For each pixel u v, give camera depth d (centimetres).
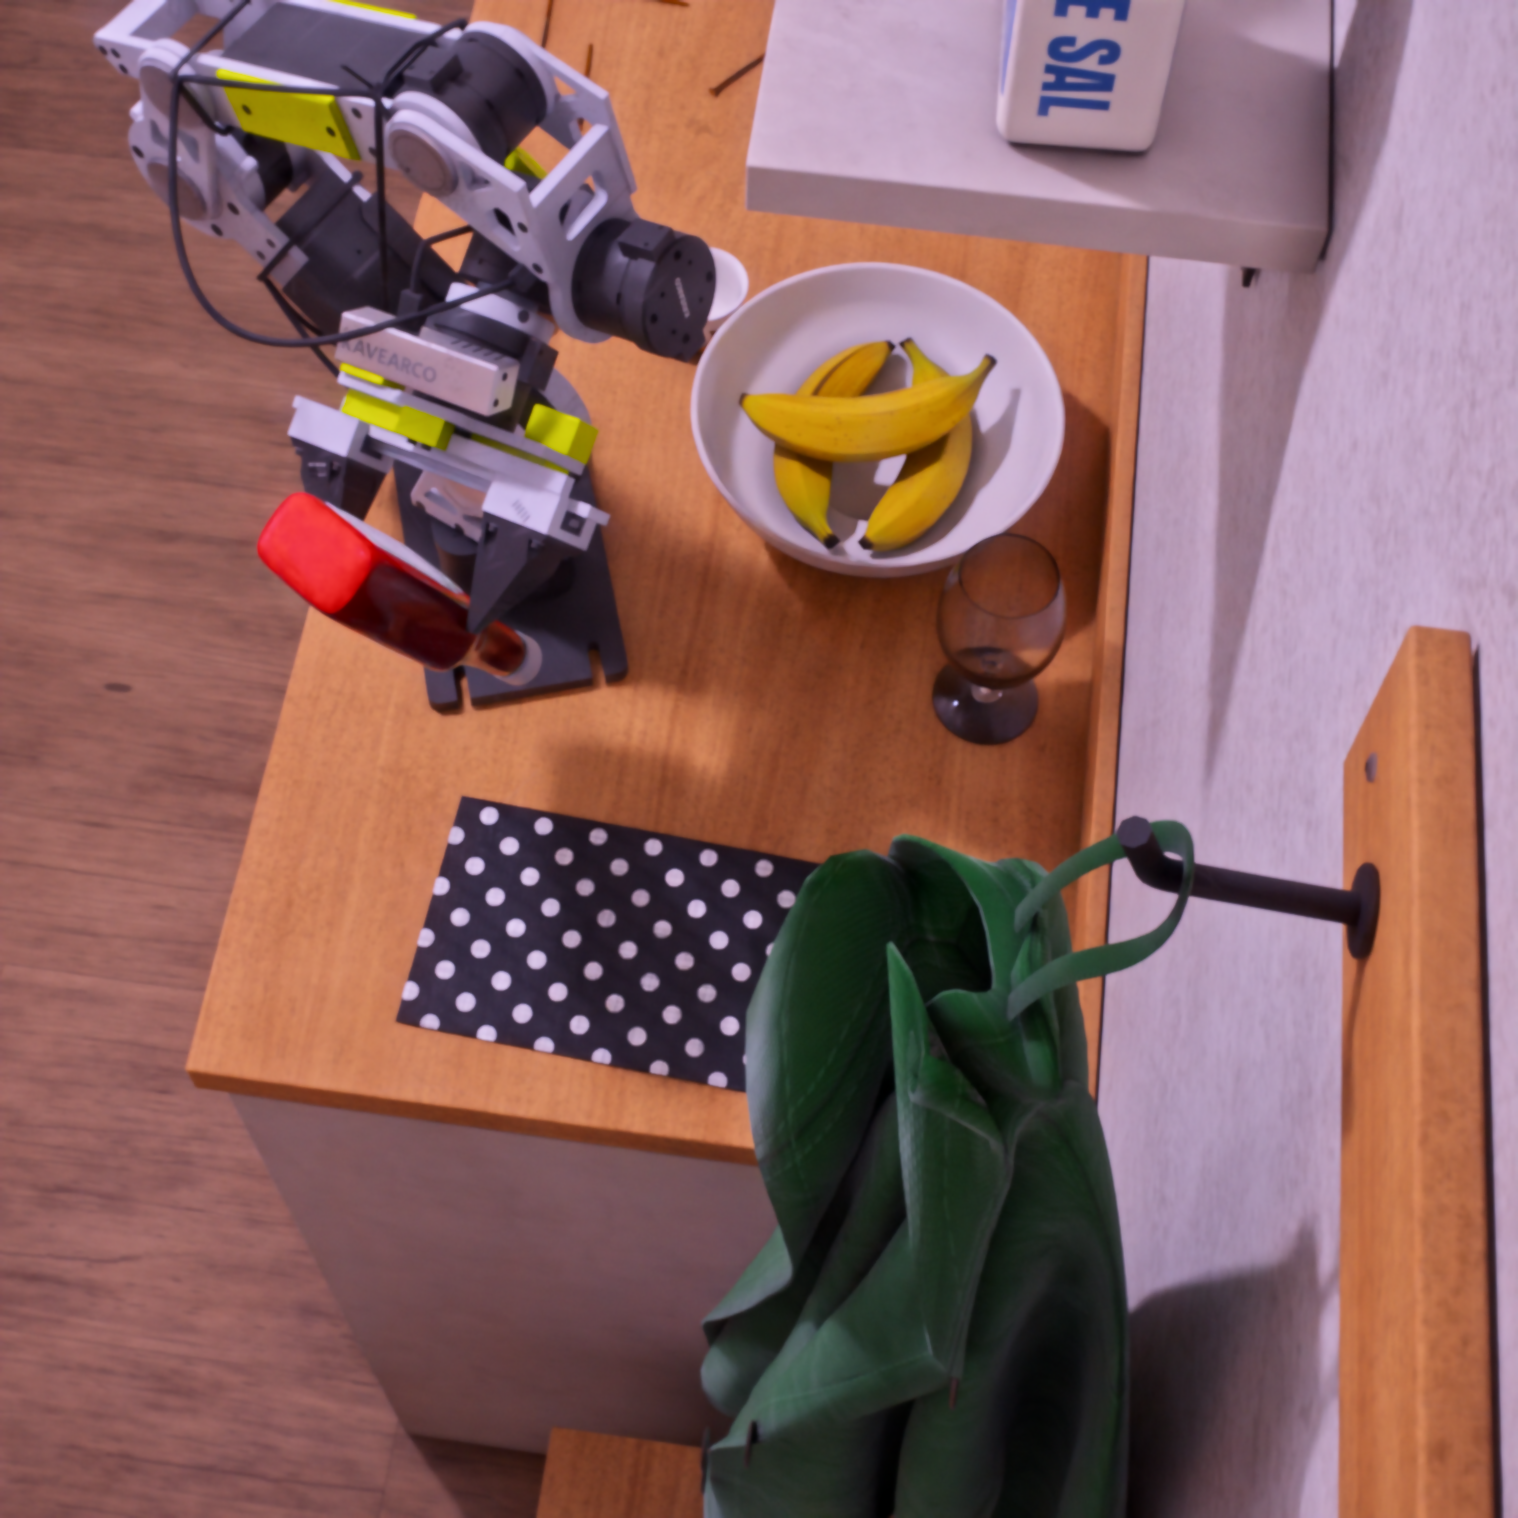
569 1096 129.6
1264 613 88.6
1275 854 79.9
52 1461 206.5
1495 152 60.2
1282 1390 67.8
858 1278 78.9
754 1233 141.6
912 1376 76.7
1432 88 69.1
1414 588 63.5
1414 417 66.1
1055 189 84.0
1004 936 63.1
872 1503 99.3
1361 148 79.8
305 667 143.5
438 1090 129.7
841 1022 69.2
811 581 147.1
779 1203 75.2
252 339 112.1
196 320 272.2
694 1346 167.1
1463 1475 45.7
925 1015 60.5
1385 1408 48.8
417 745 140.8
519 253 111.6
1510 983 49.7
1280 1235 71.0
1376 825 56.6
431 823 138.1
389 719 141.7
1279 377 91.9
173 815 239.3
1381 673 66.4
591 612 144.5
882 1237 76.2
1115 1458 77.5
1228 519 101.5
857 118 85.6
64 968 230.6
